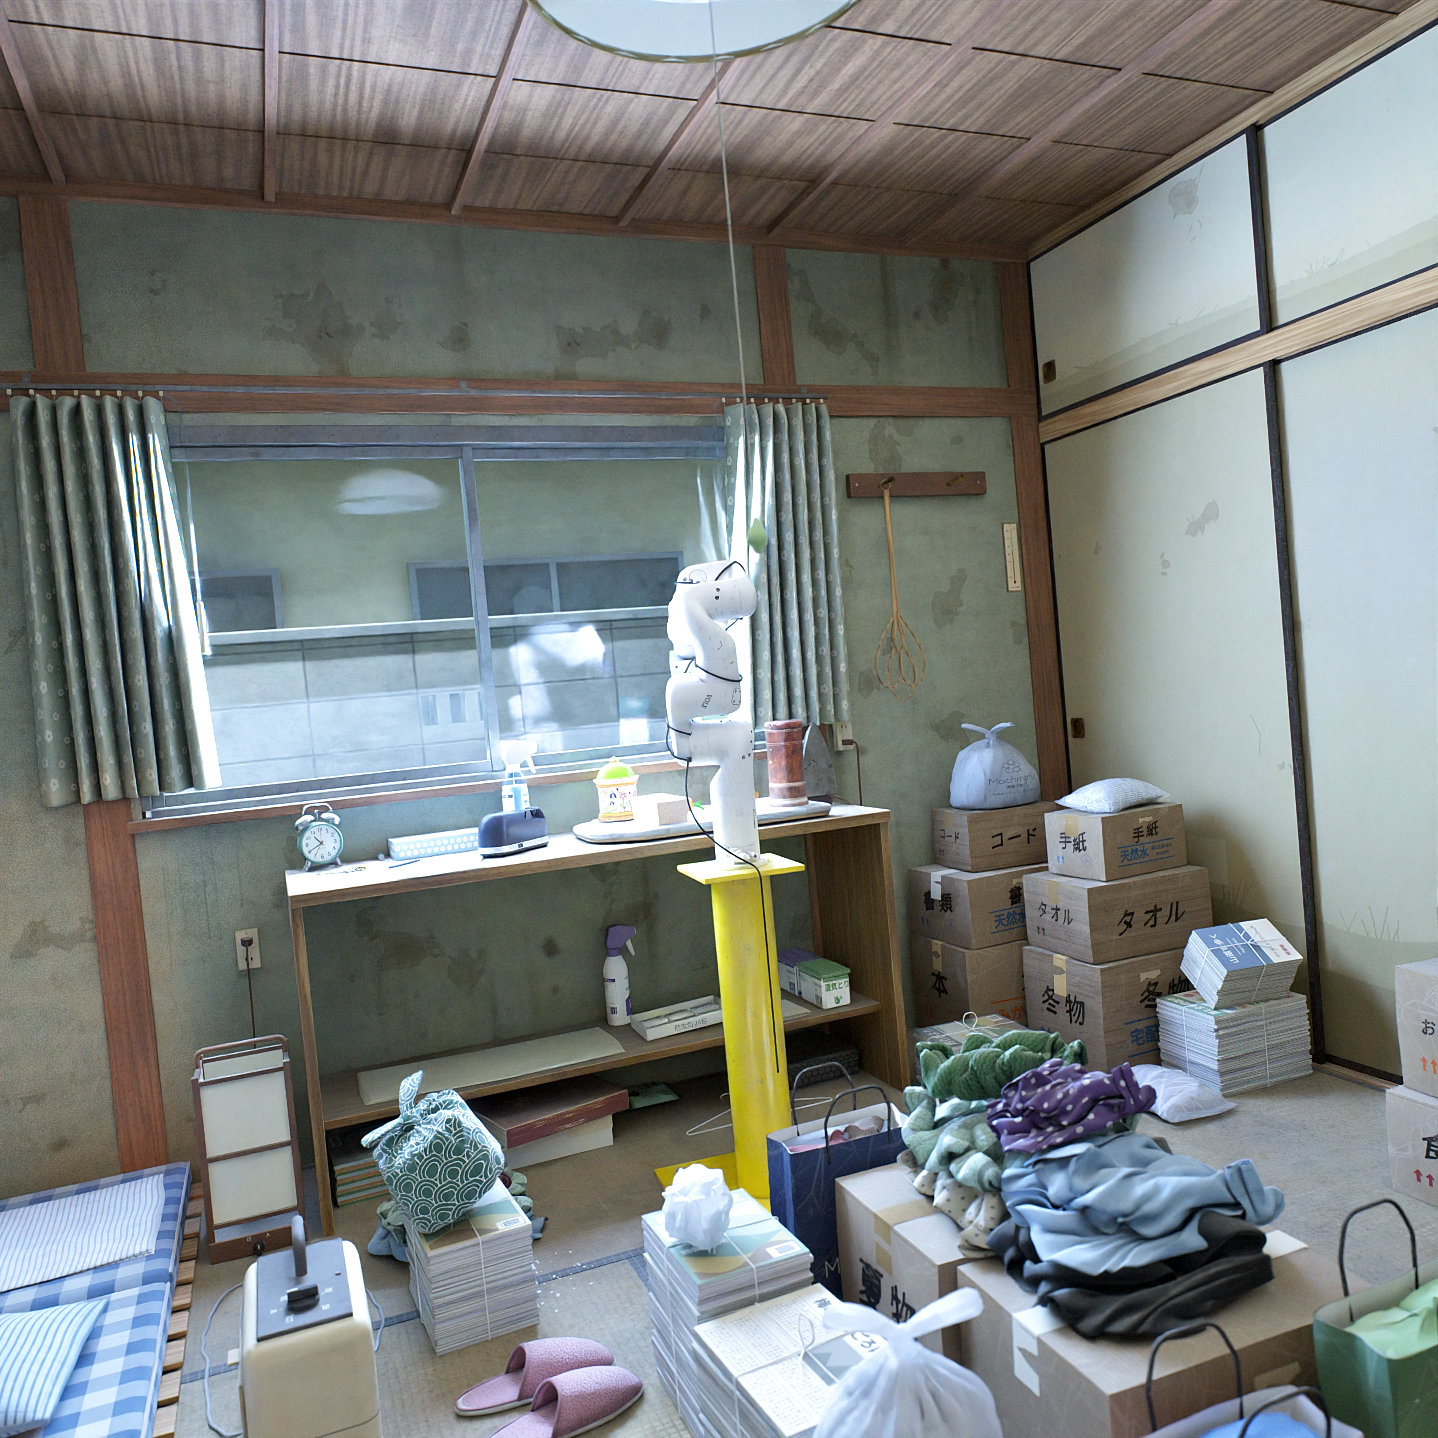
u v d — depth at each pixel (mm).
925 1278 1575
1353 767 2795
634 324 3210
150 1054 2734
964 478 3579
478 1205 2134
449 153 2719
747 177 2983
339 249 2917
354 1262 1777
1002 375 3671
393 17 2170
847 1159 1877
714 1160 2651
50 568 2634
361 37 2224
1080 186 3240
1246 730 3053
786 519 3270
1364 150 2617
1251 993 2829
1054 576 3717
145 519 2660
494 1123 2702
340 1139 2765
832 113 2692
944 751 3581
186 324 2783
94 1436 1670
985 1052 1684
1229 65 2633
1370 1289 1328
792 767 2930
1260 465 2931
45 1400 1673
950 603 3593
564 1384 1747
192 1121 2778
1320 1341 1276
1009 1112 1597
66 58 2207
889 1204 1733
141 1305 2042
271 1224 2445
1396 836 2705
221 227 2814
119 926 2711
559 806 3122
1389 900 2738
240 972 2820
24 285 2656
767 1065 2427
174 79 2310
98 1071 2704
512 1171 2483
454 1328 1981
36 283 2655
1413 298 2504
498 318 3067
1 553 2636
